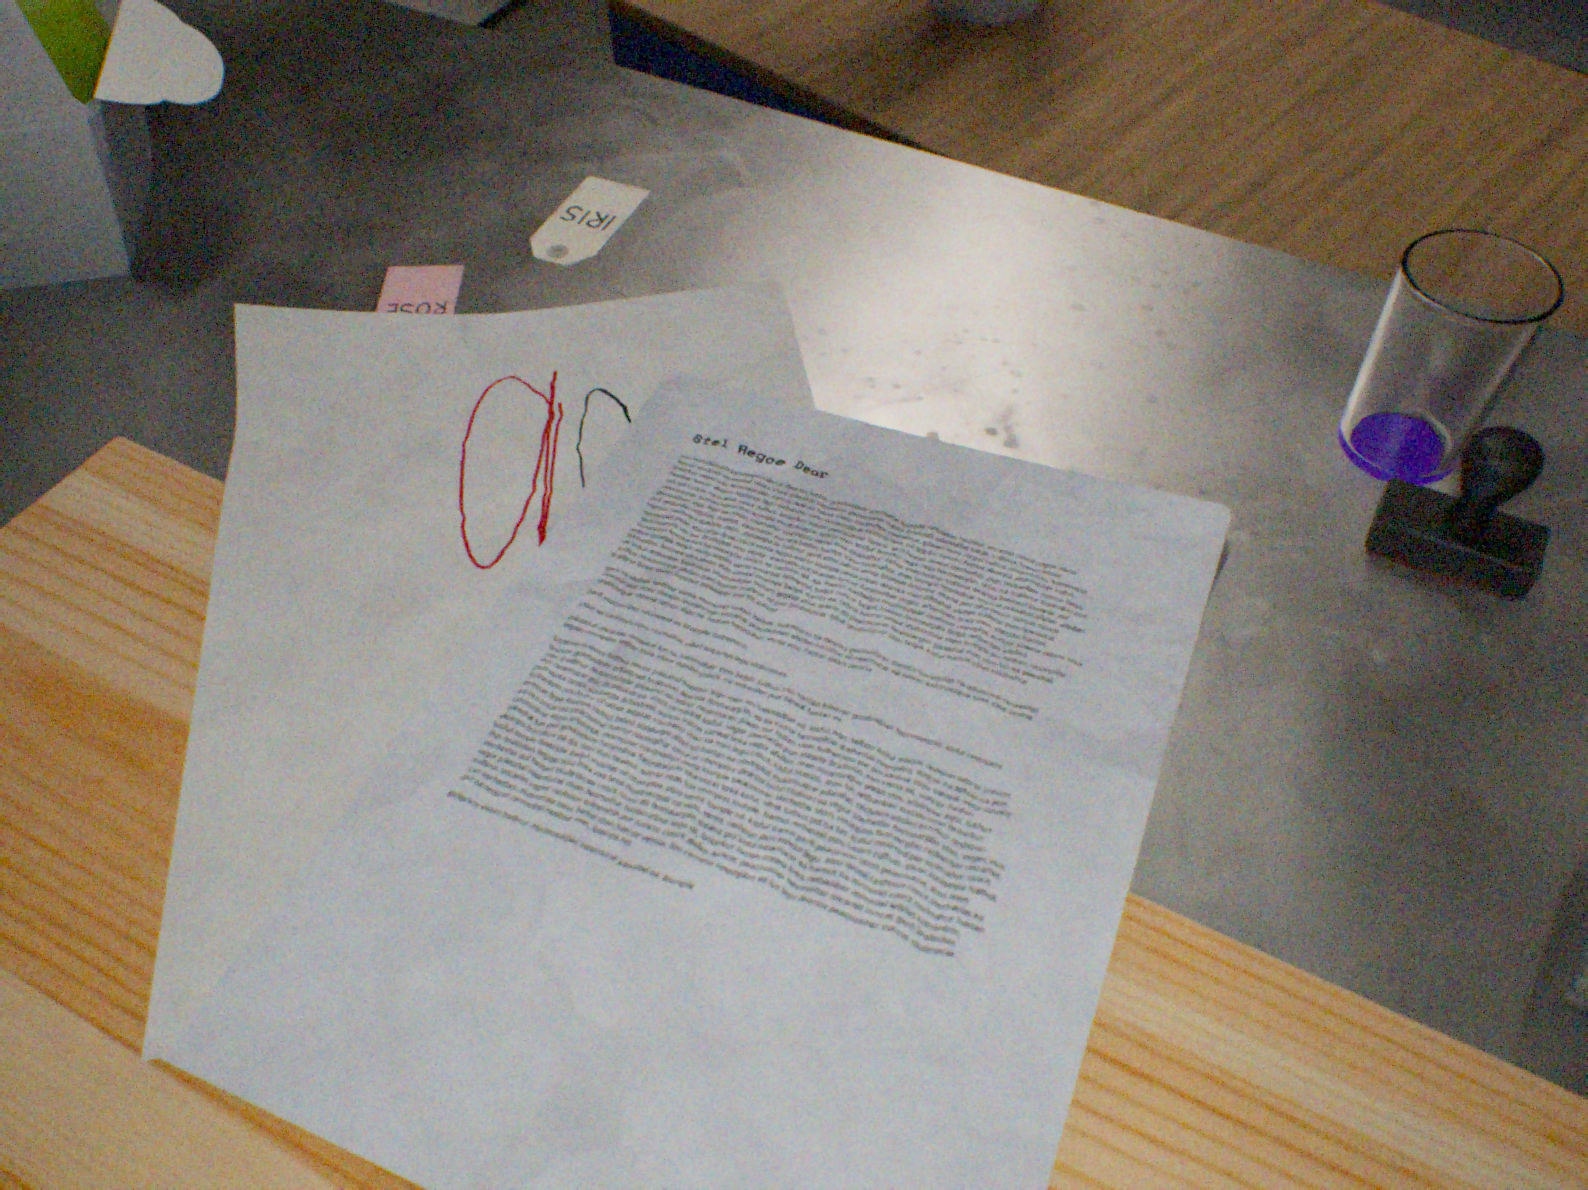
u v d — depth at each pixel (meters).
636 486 0.525
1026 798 0.428
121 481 0.527
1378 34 0.967
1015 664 0.466
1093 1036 0.376
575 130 0.700
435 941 0.396
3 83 0.524
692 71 1.007
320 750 0.442
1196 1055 0.373
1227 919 0.403
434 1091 0.367
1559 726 0.447
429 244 0.635
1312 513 0.513
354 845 0.418
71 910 0.405
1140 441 0.540
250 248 0.634
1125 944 0.394
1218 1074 0.369
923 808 0.424
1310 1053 0.373
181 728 0.449
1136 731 0.447
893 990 0.385
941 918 0.399
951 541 0.504
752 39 0.971
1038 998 0.383
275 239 0.639
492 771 0.435
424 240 0.637
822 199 0.656
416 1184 0.352
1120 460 0.533
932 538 0.505
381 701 0.455
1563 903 0.405
